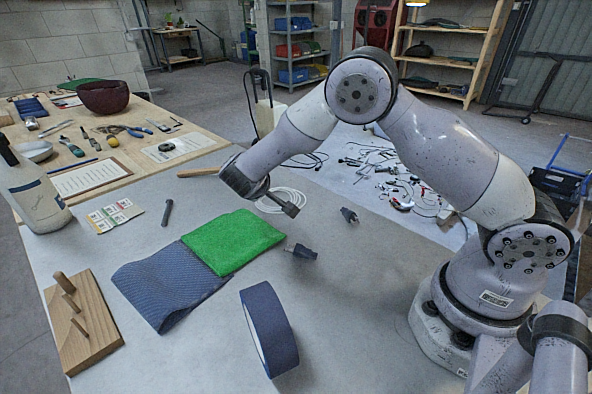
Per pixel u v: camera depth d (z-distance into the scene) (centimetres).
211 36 671.9
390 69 24.8
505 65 359.7
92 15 278.1
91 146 100.1
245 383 38.1
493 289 31.4
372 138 304.7
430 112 26.4
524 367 17.8
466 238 178.3
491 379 20.5
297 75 443.6
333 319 45.4
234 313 46.6
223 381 38.4
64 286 46.9
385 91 24.9
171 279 51.5
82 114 128.1
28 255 58.0
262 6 398.0
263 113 248.9
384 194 220.8
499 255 29.3
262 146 34.3
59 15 262.4
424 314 40.6
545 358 12.7
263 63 444.6
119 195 74.9
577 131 310.0
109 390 37.8
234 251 56.5
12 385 116.6
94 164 88.5
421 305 41.8
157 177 82.0
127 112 129.0
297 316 45.9
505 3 335.0
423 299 42.6
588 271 137.5
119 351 41.9
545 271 31.8
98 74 300.0
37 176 58.1
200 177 81.5
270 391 37.3
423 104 26.9
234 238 59.5
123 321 45.7
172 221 65.9
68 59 278.9
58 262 56.3
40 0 250.5
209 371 39.4
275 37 433.5
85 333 41.5
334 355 40.8
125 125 112.8
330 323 44.8
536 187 223.2
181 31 572.1
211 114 375.9
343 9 476.0
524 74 355.1
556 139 294.8
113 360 40.9
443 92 386.5
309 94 29.4
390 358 40.3
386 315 45.7
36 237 62.3
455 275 35.9
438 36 397.0
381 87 24.7
